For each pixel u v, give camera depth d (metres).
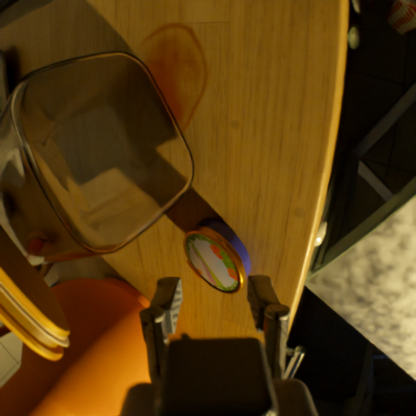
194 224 0.223
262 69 0.146
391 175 0.964
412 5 0.205
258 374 0.054
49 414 0.186
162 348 0.106
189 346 0.064
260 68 0.146
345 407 1.624
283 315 0.127
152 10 0.152
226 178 0.191
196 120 0.180
